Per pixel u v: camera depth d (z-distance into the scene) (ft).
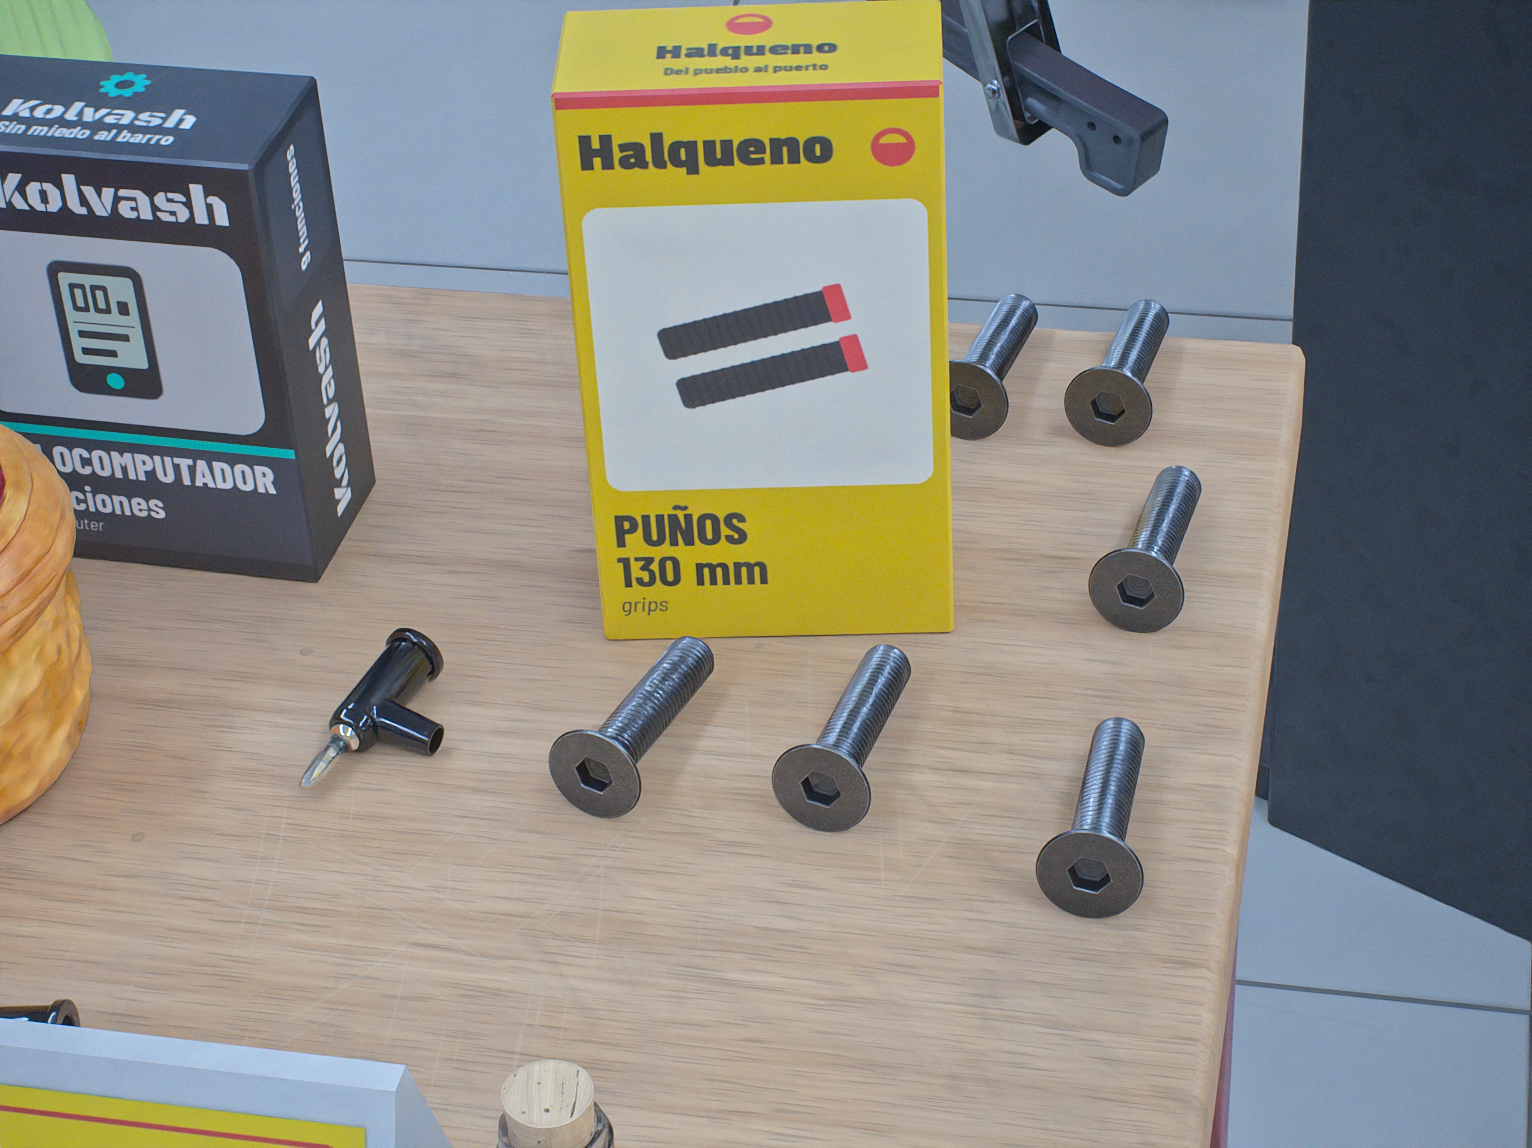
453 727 2.512
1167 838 2.362
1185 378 2.847
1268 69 7.538
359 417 2.726
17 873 2.402
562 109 2.303
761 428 2.460
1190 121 7.361
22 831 2.440
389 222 7.197
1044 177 7.194
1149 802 2.395
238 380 2.565
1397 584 4.953
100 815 2.450
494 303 3.013
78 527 2.700
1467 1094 4.904
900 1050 2.204
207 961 2.314
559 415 2.855
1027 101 5.811
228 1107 1.766
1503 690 4.921
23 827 2.444
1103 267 6.874
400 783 2.461
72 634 2.462
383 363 2.940
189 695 2.563
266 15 8.058
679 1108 2.172
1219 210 7.037
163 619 2.646
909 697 2.510
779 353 2.420
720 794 2.430
